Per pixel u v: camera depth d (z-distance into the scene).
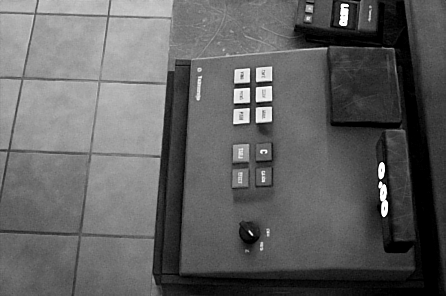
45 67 2.370
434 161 1.097
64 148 2.221
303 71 1.181
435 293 1.163
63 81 2.347
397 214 0.943
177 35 1.409
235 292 1.097
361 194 1.065
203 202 1.095
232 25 1.426
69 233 2.082
